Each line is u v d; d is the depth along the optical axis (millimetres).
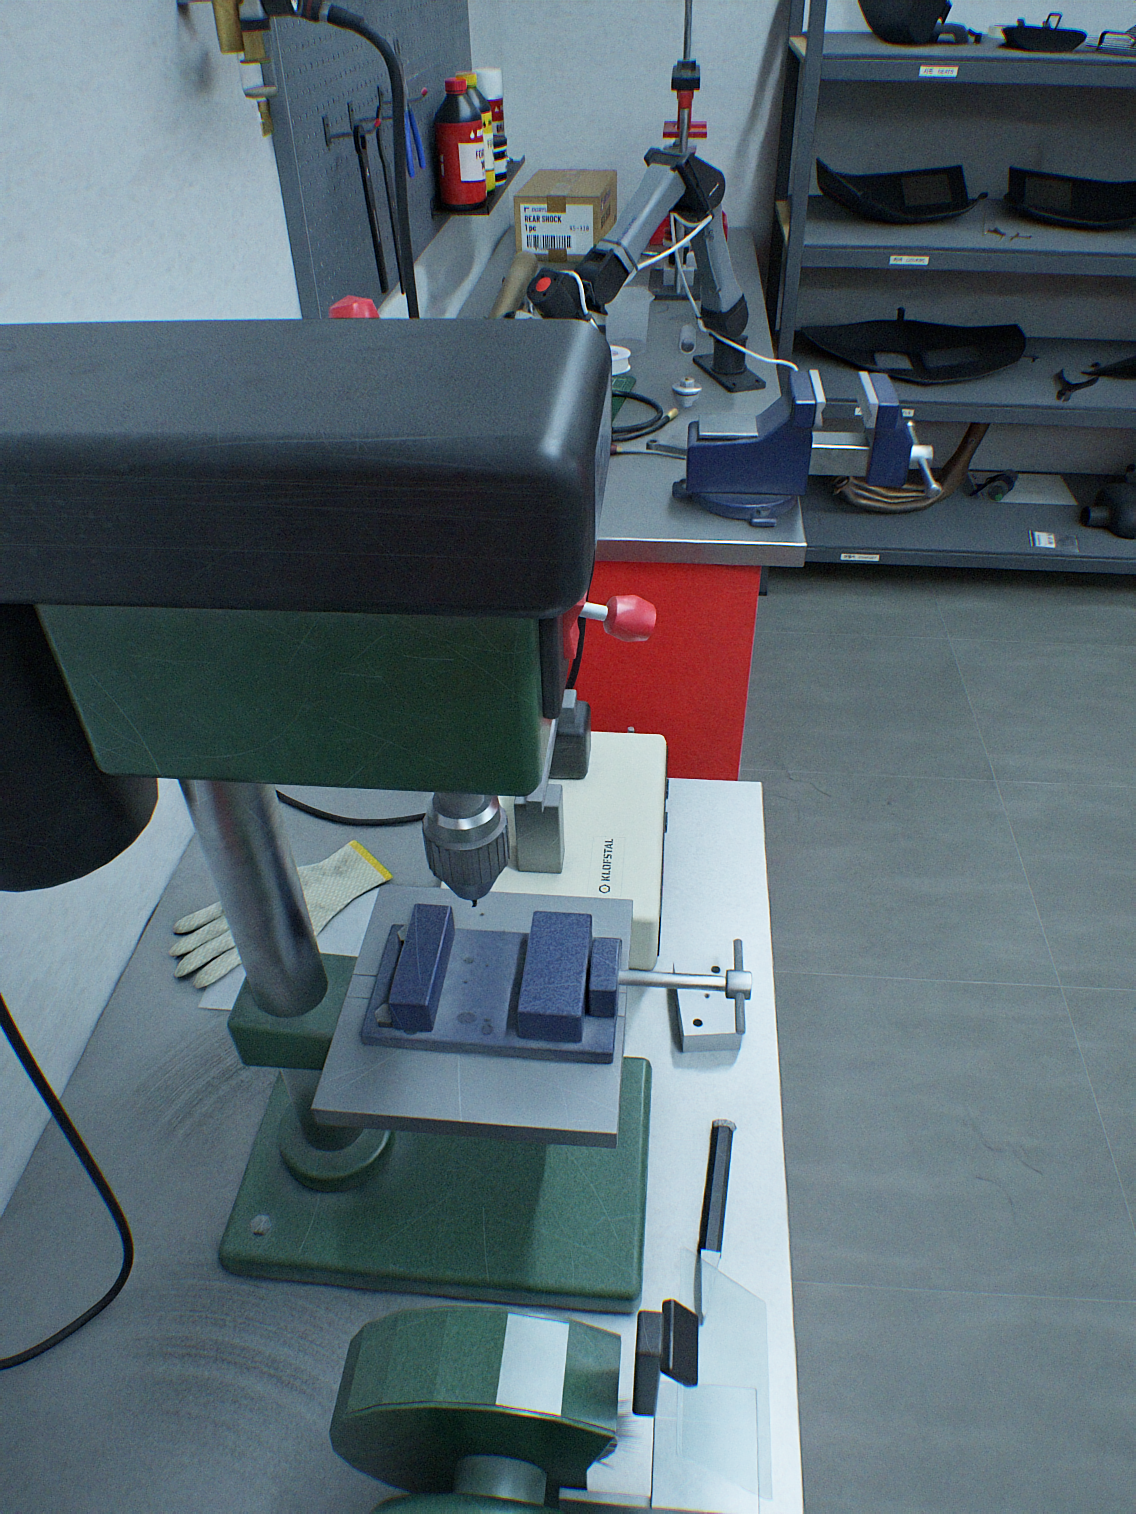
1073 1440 1376
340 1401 522
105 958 957
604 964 632
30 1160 831
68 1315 736
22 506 379
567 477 355
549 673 458
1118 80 2158
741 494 1553
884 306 3061
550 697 467
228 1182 816
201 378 407
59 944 880
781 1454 660
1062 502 3139
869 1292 1546
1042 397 2675
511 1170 783
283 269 1306
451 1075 620
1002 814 2339
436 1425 490
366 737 469
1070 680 2723
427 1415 482
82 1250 774
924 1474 1354
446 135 1894
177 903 1047
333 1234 747
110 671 459
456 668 439
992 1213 1633
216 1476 656
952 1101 1790
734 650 1626
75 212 842
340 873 1060
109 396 396
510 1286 720
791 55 2628
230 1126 854
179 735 479
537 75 2762
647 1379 460
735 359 1956
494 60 2639
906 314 3069
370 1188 774
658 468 1683
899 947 2056
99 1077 892
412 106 1791
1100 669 2758
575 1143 600
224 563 387
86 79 841
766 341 2148
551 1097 607
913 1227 1621
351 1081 618
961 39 2333
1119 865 2208
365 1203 765
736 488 1546
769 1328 722
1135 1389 1422
